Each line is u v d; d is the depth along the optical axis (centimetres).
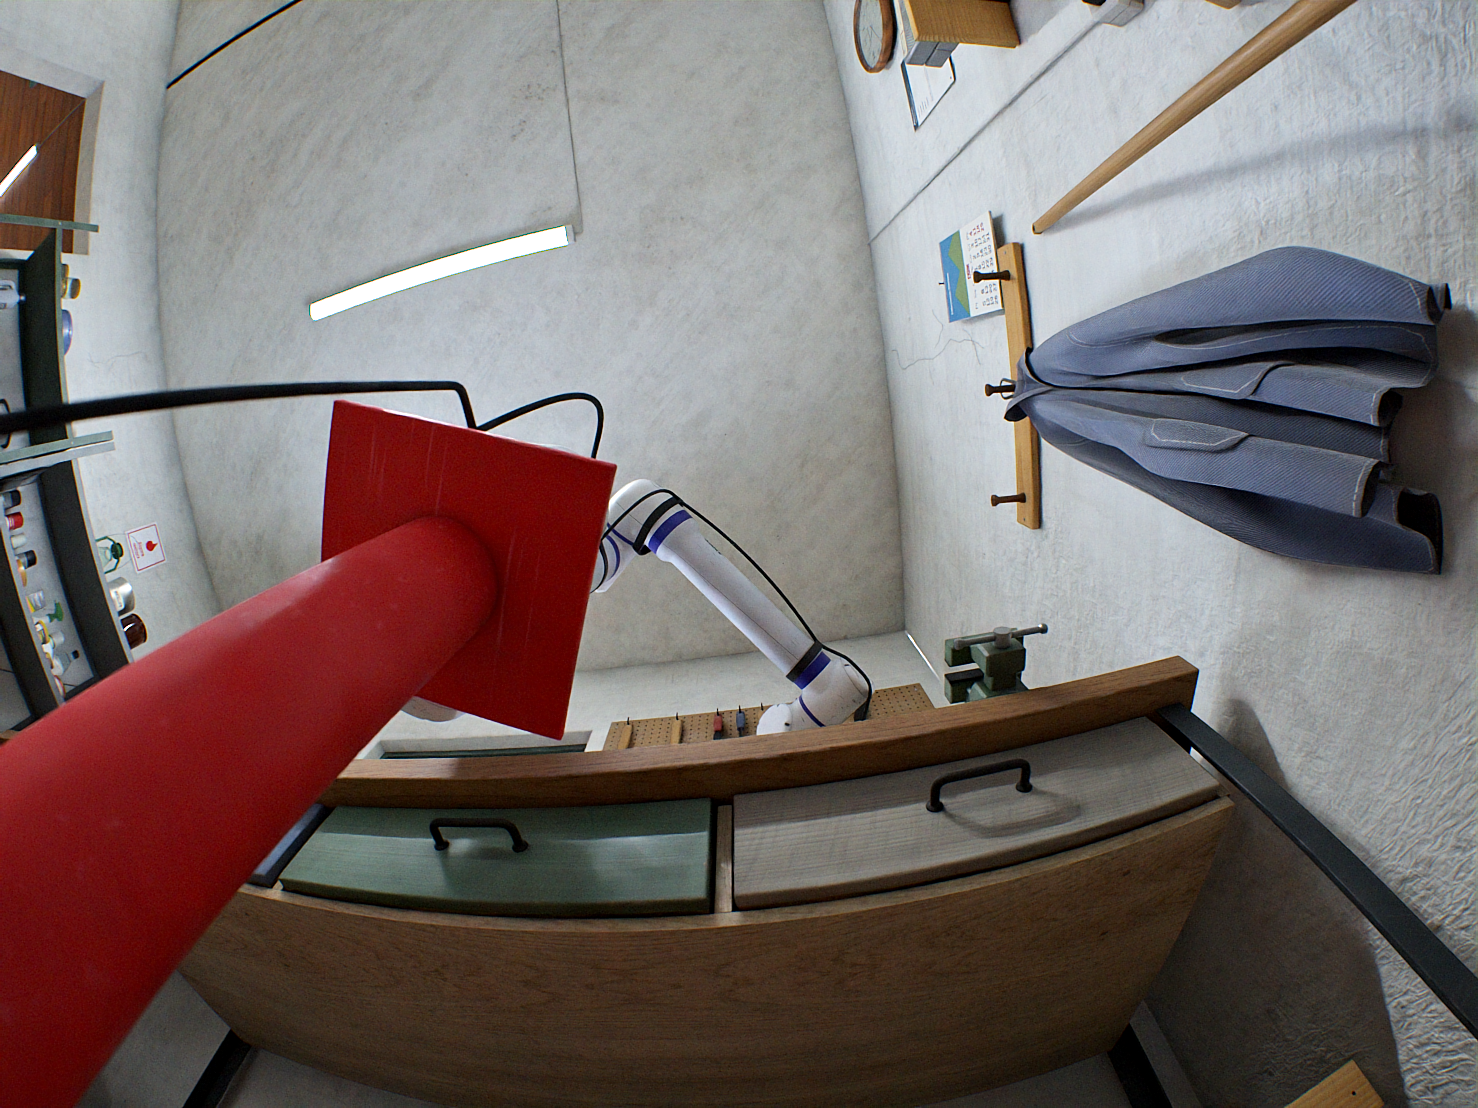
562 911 45.4
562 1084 54.0
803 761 57.4
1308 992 32.0
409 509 40.4
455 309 192.6
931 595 185.9
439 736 192.9
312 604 23.8
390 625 27.6
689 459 209.1
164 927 10.3
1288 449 33.3
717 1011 47.3
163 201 168.3
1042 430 85.2
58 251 98.8
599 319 194.7
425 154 174.2
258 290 186.3
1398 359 25.0
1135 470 65.3
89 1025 5.9
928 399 160.1
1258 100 30.7
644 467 210.0
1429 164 15.9
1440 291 17.7
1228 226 42.7
